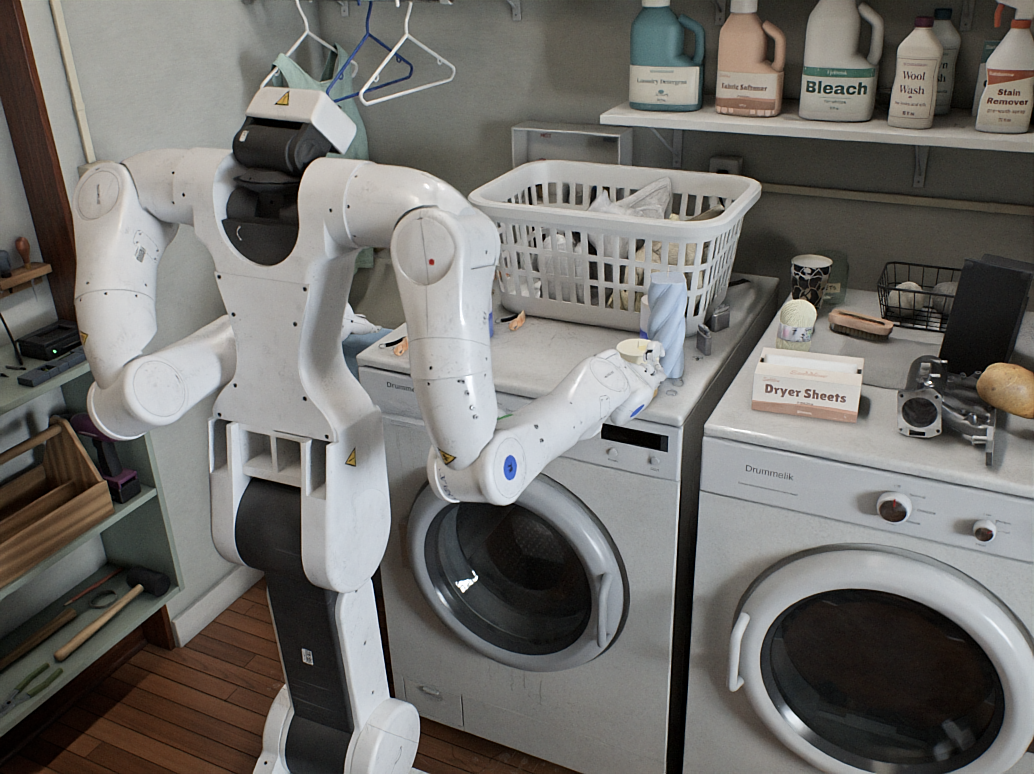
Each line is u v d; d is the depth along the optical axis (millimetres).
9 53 1994
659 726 2047
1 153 2085
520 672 2165
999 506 1513
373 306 2952
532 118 2604
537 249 2032
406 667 2332
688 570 1959
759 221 2450
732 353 1989
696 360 1915
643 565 1887
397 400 1983
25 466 2275
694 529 1944
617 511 1860
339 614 1379
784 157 2358
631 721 2077
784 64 2270
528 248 2041
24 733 2381
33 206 2157
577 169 2281
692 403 1764
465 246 1074
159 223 1273
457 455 1124
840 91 2026
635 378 1451
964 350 1744
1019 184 2159
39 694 2130
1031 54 1849
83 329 1189
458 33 2596
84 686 2529
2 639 2294
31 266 2169
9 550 1996
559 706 2155
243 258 1206
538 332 2060
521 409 1269
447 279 1078
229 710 2468
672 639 1942
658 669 1981
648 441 1757
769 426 1671
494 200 2139
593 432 1396
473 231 1099
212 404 2646
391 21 2667
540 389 1824
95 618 2352
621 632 1984
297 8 2678
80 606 2395
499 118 2646
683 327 1819
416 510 2034
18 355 2021
